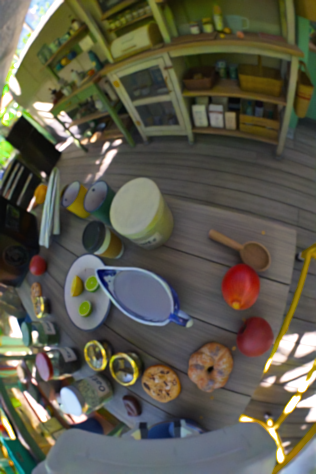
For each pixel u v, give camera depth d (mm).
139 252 389
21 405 1475
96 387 261
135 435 103
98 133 1875
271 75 695
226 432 83
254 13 358
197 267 330
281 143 959
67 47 912
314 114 835
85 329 362
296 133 1086
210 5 440
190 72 979
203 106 1109
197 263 333
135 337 329
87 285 379
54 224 459
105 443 75
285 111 714
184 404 245
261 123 950
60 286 460
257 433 65
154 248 373
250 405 665
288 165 1052
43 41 744
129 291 351
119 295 328
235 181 1197
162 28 592
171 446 77
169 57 734
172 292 278
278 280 261
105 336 354
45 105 1886
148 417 253
